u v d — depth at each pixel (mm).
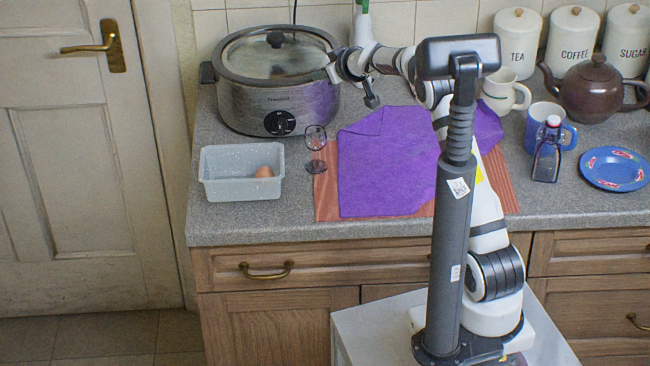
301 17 2270
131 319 2922
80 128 2484
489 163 2034
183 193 2603
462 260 1341
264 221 1919
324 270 2020
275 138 2120
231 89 2044
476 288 1455
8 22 2269
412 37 2322
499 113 2146
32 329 2904
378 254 1994
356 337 1756
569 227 1934
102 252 2782
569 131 2114
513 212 1919
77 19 2270
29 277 2822
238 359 2209
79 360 2810
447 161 1241
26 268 2797
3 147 2498
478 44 1165
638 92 2182
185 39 2303
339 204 1944
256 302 2071
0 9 2245
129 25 2272
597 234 1978
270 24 2279
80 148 2528
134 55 2328
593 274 2065
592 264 2037
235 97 2051
